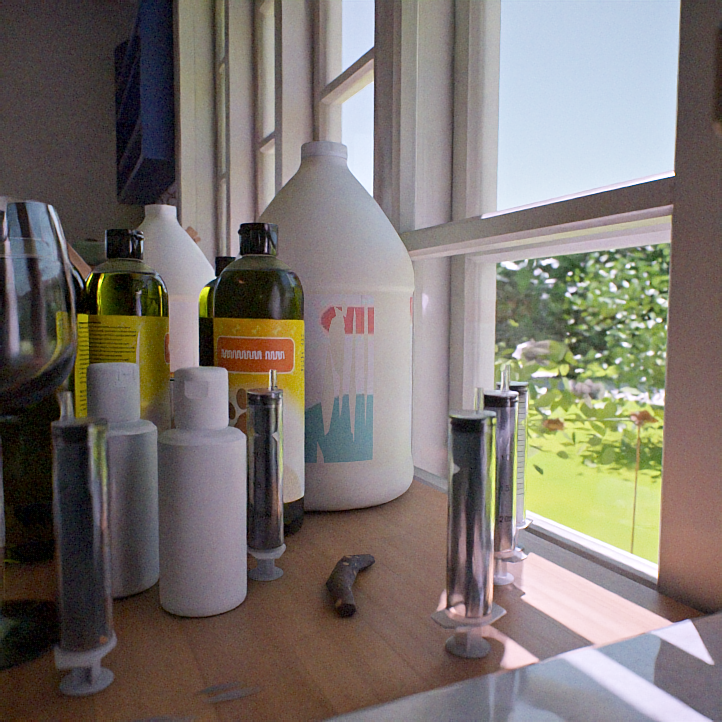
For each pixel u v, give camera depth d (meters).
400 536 0.451
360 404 0.496
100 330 0.463
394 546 0.431
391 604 0.344
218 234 1.715
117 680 0.271
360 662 0.286
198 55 1.684
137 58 1.801
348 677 0.275
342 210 0.502
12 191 2.444
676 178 0.354
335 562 0.402
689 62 0.345
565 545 0.447
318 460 0.492
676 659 0.262
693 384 0.348
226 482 0.328
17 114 2.435
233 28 1.353
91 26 2.519
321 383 0.488
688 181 0.347
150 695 0.261
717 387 0.335
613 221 0.401
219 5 1.664
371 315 0.495
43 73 2.461
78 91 2.515
